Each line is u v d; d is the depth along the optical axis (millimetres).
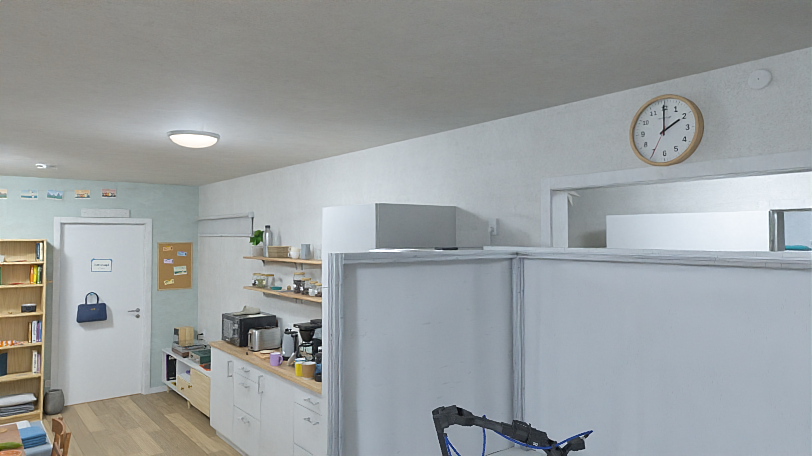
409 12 1684
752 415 1983
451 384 2546
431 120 3238
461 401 2581
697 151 2339
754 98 2178
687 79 2377
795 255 1671
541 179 2951
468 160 3403
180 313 7244
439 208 3403
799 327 1873
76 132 3631
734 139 2230
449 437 2531
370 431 2275
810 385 1848
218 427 5313
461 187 3448
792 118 2081
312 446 3879
